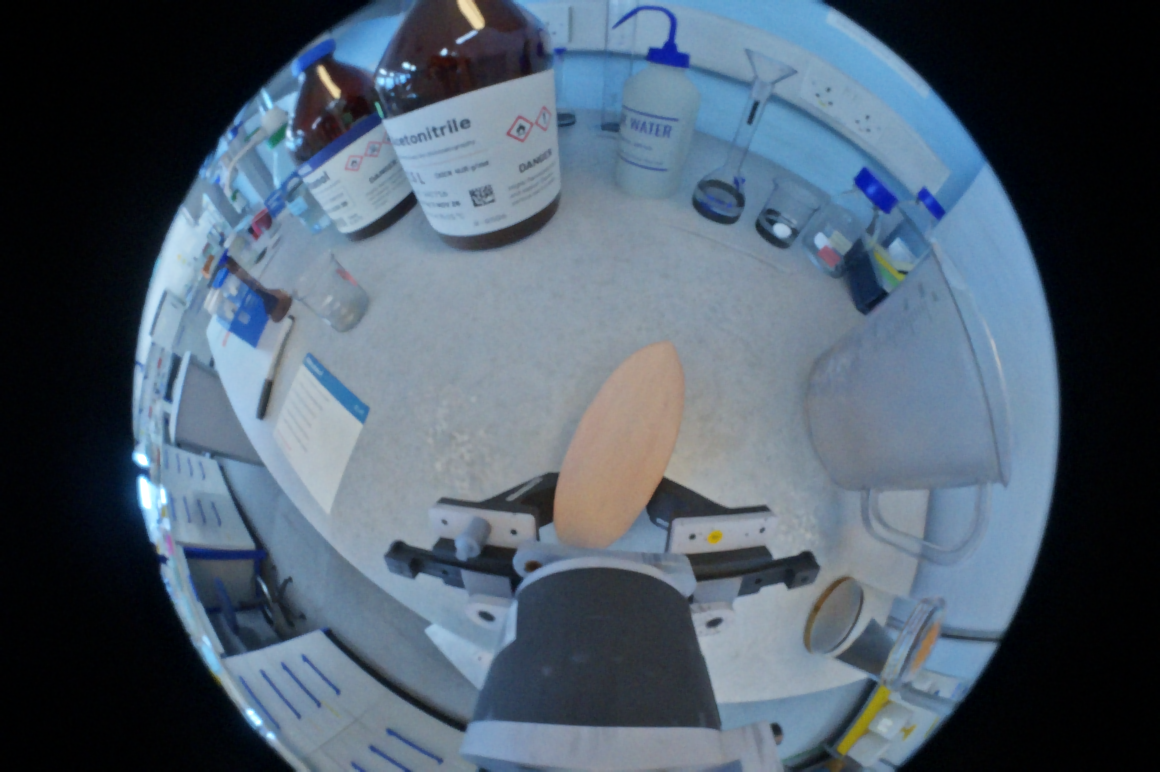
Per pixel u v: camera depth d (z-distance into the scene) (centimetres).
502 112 10.9
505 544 9.7
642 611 5.3
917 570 16.3
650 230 24.0
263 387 17.7
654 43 16.2
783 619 15.5
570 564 6.8
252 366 19.7
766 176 29.7
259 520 87.1
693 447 18.9
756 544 9.4
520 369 20.0
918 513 17.3
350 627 80.5
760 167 30.5
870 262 20.4
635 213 24.7
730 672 14.5
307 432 18.0
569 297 21.6
